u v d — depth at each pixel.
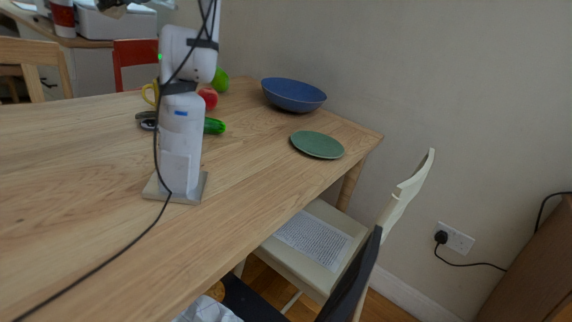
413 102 1.333
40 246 0.568
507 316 1.108
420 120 1.337
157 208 0.703
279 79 1.513
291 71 1.610
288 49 1.587
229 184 0.835
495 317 1.199
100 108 1.042
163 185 0.663
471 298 1.423
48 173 0.728
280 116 1.329
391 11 1.290
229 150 0.989
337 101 1.516
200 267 0.593
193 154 0.712
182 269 0.582
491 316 1.240
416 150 1.378
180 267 0.585
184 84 0.637
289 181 0.910
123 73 1.863
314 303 1.518
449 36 1.206
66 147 0.824
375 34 1.345
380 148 1.462
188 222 0.685
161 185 0.725
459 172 1.310
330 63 1.486
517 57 1.121
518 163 1.197
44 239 0.581
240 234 0.687
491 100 1.188
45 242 0.576
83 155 0.810
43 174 0.722
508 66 1.139
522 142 1.174
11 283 0.511
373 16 1.331
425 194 1.407
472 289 1.409
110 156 0.830
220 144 1.010
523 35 1.101
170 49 0.597
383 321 1.520
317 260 1.097
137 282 0.542
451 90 1.248
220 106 1.279
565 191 1.156
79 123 0.936
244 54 1.744
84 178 0.737
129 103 1.120
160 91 0.619
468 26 1.168
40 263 0.542
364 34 1.369
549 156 1.149
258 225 0.723
